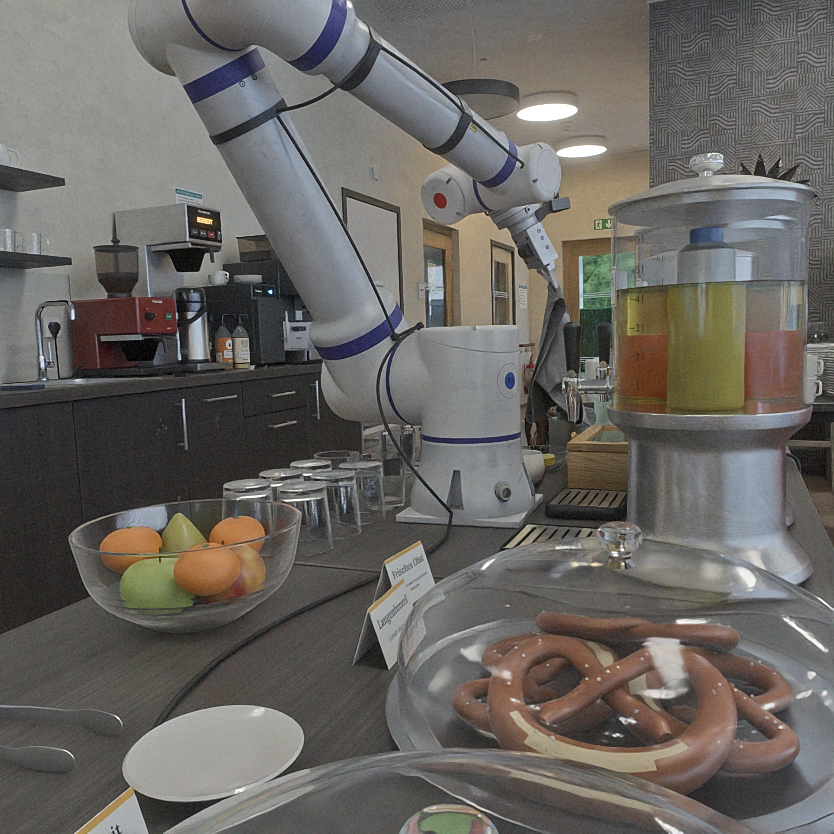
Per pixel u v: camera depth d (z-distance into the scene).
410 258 6.678
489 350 1.122
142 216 3.386
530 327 10.656
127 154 3.556
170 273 3.552
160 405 2.918
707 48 5.123
